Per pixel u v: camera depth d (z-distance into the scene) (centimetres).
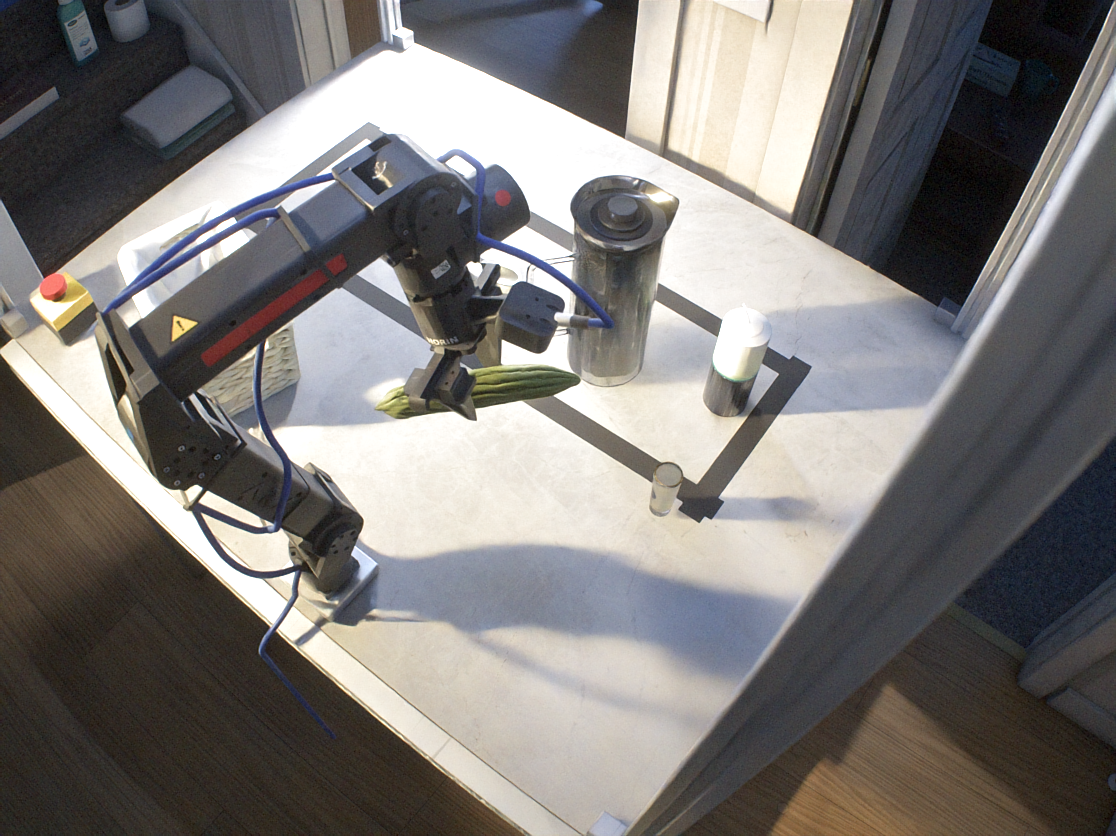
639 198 94.9
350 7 223.8
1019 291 13.1
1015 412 15.6
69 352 112.9
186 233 108.4
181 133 205.1
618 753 86.6
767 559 99.0
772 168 130.8
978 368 14.7
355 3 224.4
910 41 119.4
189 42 213.2
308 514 80.3
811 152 124.2
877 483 104.7
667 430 108.3
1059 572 194.5
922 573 19.9
